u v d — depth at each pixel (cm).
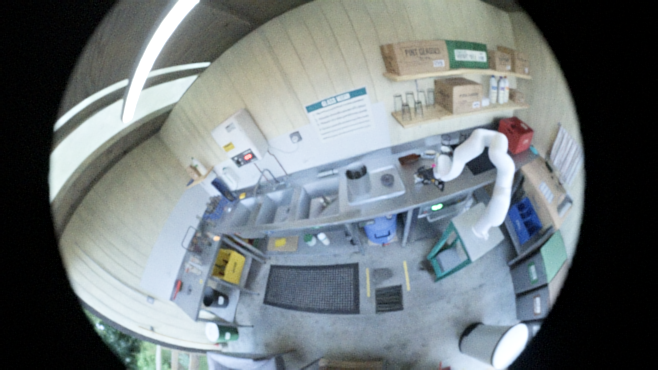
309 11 59.2
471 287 73.5
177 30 28.7
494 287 53.5
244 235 158.5
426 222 105.2
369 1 49.1
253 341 110.9
